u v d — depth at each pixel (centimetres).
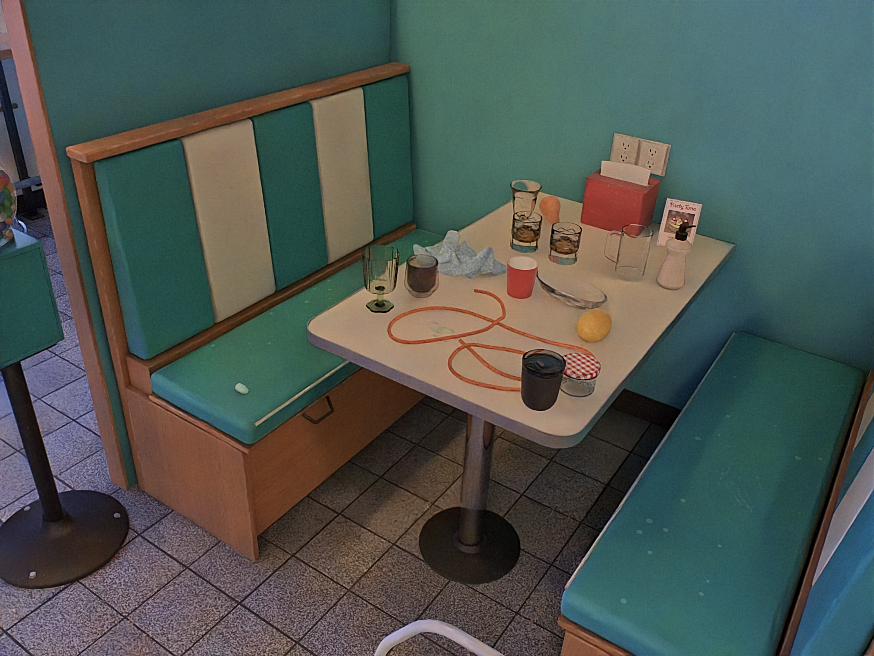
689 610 145.5
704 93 219.1
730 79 213.6
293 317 232.4
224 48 211.0
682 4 212.5
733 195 226.4
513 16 241.9
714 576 152.9
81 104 181.0
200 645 189.7
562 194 258.4
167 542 217.8
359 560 215.4
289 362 211.5
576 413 154.6
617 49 227.8
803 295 227.0
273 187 228.9
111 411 218.9
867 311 218.6
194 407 196.8
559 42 237.0
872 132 199.3
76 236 191.5
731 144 220.7
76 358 294.6
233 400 195.5
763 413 201.0
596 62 233.0
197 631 193.1
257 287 233.7
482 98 260.4
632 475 251.3
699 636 140.5
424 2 257.6
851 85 197.6
